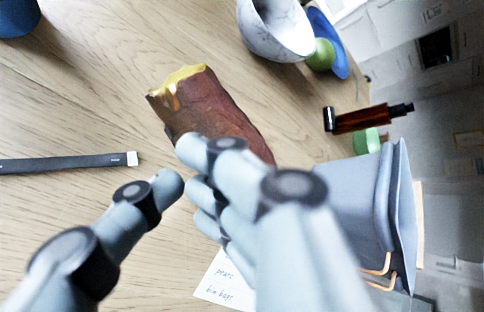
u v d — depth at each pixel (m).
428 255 1.454
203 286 0.154
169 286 0.136
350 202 0.169
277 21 0.249
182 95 0.118
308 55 0.209
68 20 0.111
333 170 0.233
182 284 0.143
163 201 0.067
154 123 0.151
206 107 0.124
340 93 0.418
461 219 1.378
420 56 1.663
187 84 0.116
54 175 0.100
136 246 0.127
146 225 0.058
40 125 0.098
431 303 1.114
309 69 0.334
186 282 0.146
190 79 0.117
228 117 0.134
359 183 0.178
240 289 0.178
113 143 0.128
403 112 0.239
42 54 0.100
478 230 1.243
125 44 0.139
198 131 0.130
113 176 0.125
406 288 0.166
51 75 0.104
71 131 0.110
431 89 1.940
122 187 0.063
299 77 0.304
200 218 0.078
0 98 0.085
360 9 1.517
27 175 0.090
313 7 0.377
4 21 0.076
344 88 0.444
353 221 0.175
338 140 0.367
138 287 0.121
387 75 2.058
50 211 0.096
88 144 0.116
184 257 0.149
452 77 1.688
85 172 0.113
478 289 1.070
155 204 0.065
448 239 1.393
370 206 0.150
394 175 0.144
